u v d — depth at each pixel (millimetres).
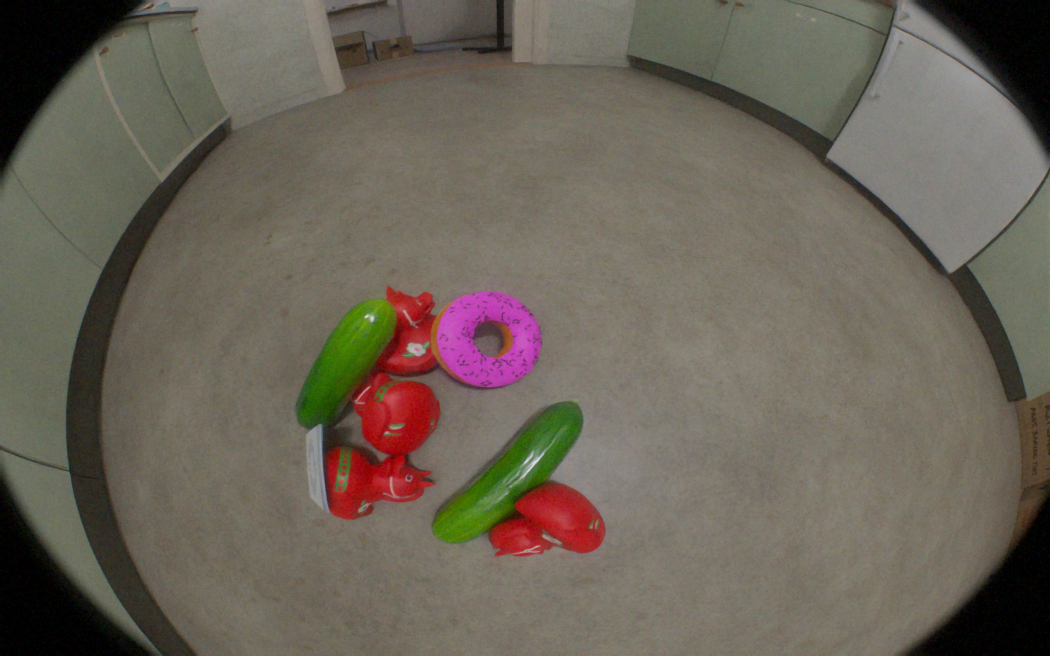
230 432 270
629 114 719
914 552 139
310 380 235
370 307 227
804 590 168
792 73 566
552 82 904
